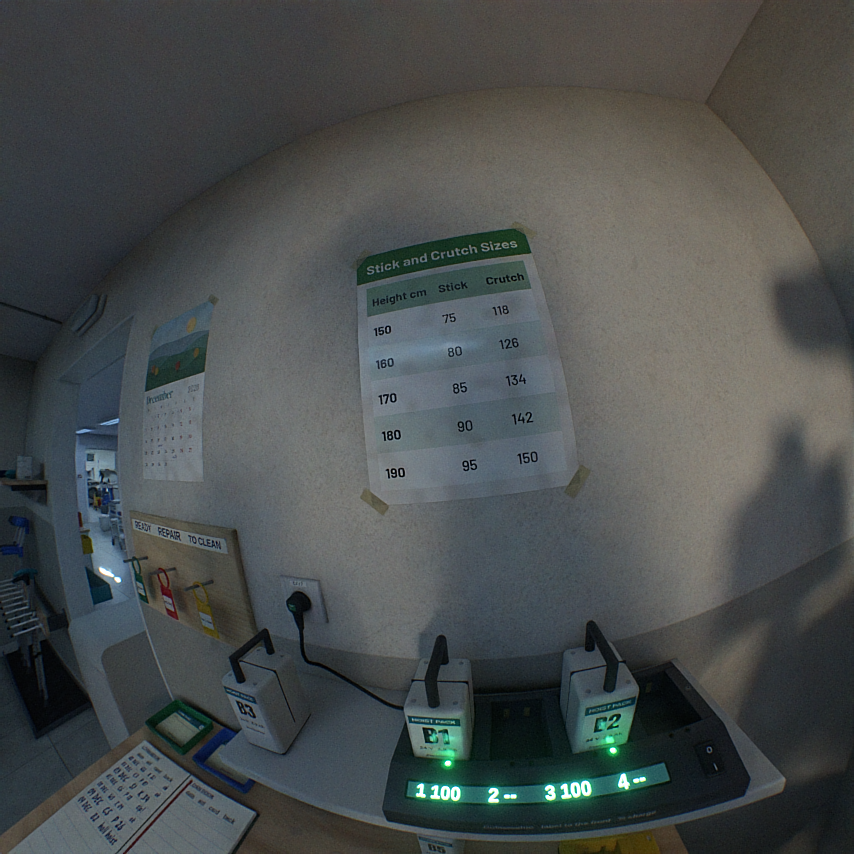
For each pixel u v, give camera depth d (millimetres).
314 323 462
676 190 369
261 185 579
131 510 511
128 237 689
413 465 395
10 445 897
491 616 344
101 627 499
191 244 608
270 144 587
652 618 292
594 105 433
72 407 925
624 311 367
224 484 457
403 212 464
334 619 384
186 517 471
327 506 412
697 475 313
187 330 540
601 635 218
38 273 561
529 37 336
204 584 397
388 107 545
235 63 312
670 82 354
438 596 362
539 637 325
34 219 372
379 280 448
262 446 449
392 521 391
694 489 311
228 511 448
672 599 290
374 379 422
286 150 592
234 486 452
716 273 338
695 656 255
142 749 218
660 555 308
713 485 304
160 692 513
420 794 134
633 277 370
